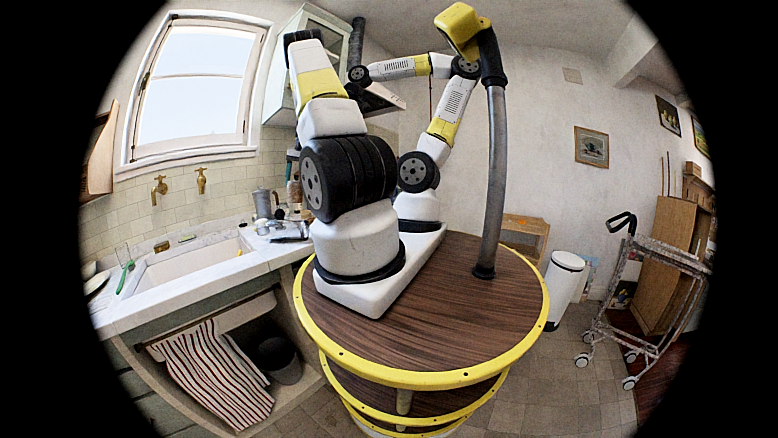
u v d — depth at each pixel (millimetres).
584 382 393
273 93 626
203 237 533
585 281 1088
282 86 570
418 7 763
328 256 243
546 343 844
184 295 201
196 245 485
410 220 477
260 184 836
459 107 428
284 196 989
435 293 296
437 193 1902
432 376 146
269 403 405
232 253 661
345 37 718
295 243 550
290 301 532
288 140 929
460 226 1846
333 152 193
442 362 162
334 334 201
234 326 371
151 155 254
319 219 245
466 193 1735
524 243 1508
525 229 1222
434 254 451
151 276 245
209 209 590
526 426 339
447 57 390
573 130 985
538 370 661
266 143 810
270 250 482
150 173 253
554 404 382
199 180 409
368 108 513
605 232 971
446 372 149
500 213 299
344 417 528
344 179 200
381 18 916
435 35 1145
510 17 627
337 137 221
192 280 249
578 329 830
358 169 212
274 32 532
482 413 511
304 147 208
